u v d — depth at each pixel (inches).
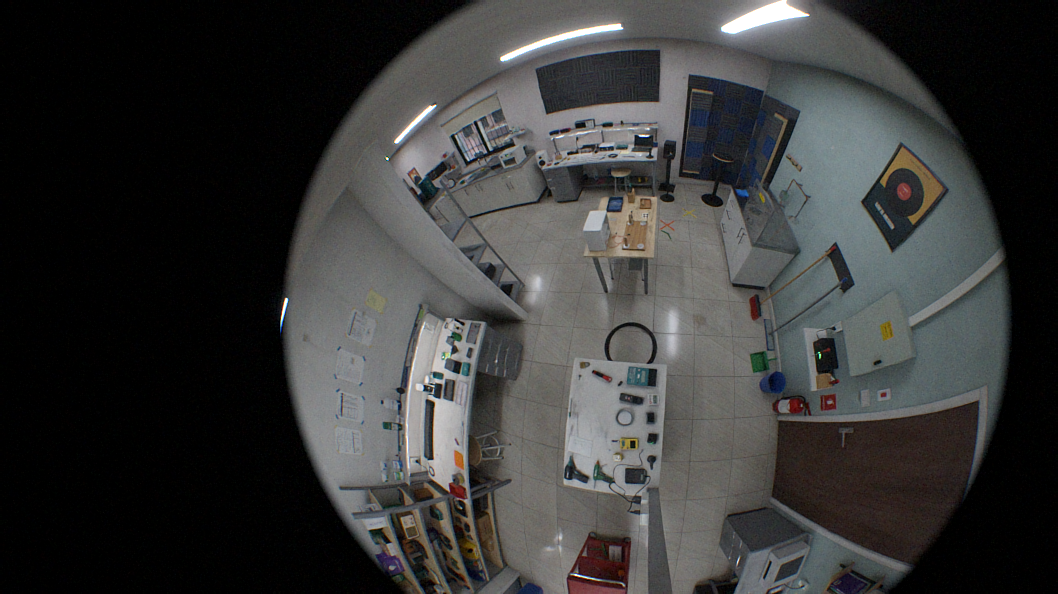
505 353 70.59
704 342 87.30
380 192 13.22
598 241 64.53
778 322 84.04
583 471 40.07
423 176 84.63
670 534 55.03
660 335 88.67
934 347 12.52
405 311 38.66
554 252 107.09
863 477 22.29
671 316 91.92
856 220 34.86
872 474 19.90
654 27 21.26
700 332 89.03
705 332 89.01
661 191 127.65
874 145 17.36
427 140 55.82
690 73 55.39
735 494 61.51
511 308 78.60
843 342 43.92
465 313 71.51
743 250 79.25
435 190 34.44
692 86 62.70
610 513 59.43
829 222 47.05
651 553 15.25
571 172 105.22
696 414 76.04
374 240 20.73
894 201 19.06
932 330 13.43
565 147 102.99
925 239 12.95
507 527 50.40
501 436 70.04
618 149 99.86
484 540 38.66
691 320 91.16
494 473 62.28
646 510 27.61
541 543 49.25
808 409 51.60
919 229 14.01
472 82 29.67
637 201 79.51
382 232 23.18
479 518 42.09
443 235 37.50
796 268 69.89
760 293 96.61
